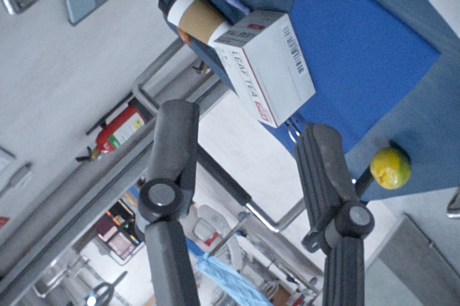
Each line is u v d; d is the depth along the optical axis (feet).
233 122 10.952
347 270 0.334
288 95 1.831
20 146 3.811
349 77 1.692
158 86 6.759
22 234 6.171
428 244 7.518
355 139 2.010
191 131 0.403
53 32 2.719
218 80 7.227
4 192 4.257
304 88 1.879
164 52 2.837
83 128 5.189
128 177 6.739
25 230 6.197
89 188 6.593
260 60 1.671
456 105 1.329
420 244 7.474
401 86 1.478
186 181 0.359
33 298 15.176
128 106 5.621
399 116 1.635
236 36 1.683
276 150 10.186
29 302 13.460
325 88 1.889
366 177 1.955
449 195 6.047
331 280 0.352
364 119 1.826
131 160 6.608
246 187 14.853
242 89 1.848
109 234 21.614
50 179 5.703
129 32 3.918
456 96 1.299
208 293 27.790
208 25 1.995
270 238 18.391
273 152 10.431
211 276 14.975
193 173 0.368
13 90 2.855
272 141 9.953
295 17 1.663
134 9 3.564
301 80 1.850
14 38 2.339
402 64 1.389
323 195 0.397
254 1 1.795
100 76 4.240
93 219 6.490
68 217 6.132
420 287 7.303
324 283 0.366
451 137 1.468
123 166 6.490
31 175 4.424
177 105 0.419
